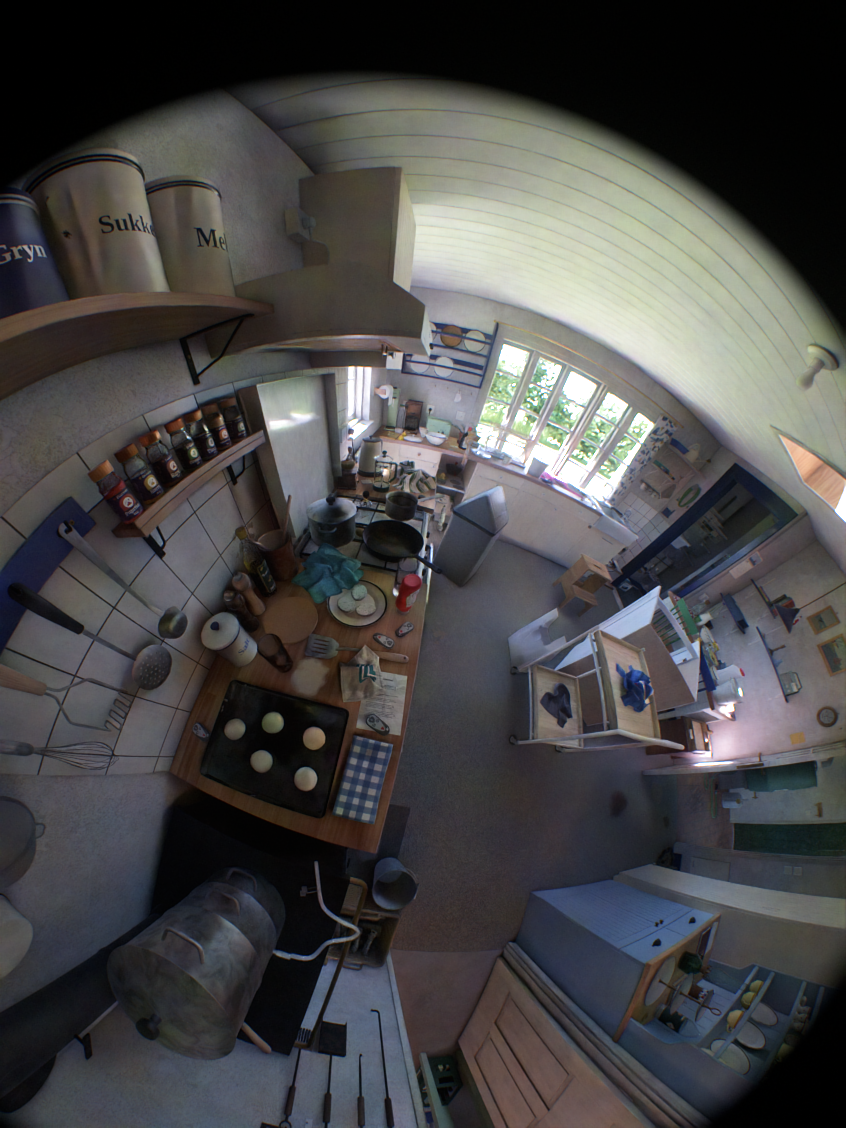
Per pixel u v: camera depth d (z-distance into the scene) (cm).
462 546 154.4
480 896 91.0
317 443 71.2
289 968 31.0
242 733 54.0
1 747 9.8
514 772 123.9
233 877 38.2
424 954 75.3
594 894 68.0
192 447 27.2
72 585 20.7
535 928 67.9
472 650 160.6
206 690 60.4
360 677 58.9
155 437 20.6
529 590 190.7
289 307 14.9
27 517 11.0
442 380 125.4
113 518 23.8
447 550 167.8
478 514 126.2
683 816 85.4
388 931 74.5
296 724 57.3
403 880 94.6
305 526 87.4
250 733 55.8
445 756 129.7
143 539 31.2
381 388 119.6
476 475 163.6
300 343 27.1
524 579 196.8
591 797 111.3
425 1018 49.4
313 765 53.2
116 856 29.8
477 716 140.2
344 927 74.5
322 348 38.1
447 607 176.4
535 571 203.9
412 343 23.2
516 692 147.2
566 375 77.4
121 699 34.1
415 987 63.4
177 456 27.2
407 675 63.8
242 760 52.8
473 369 107.5
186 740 54.0
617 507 152.6
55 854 15.8
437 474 185.8
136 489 23.1
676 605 101.6
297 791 50.3
